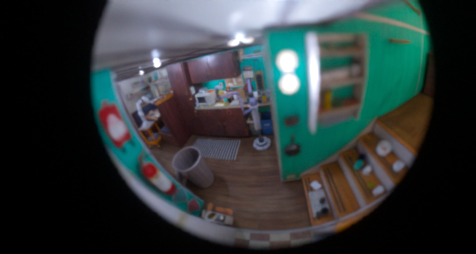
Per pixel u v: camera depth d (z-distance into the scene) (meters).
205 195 0.882
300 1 0.301
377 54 0.643
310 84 0.722
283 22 0.548
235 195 0.947
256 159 1.612
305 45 0.675
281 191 0.975
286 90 0.731
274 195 0.929
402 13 0.477
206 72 1.942
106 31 0.083
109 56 0.184
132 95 1.780
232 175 1.294
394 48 0.603
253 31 0.760
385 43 0.607
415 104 0.585
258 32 0.833
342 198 0.485
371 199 0.265
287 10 0.360
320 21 0.573
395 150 0.428
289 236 0.348
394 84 0.698
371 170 0.521
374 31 0.595
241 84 2.364
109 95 0.282
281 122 0.832
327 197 0.639
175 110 1.986
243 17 0.413
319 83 0.645
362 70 0.612
